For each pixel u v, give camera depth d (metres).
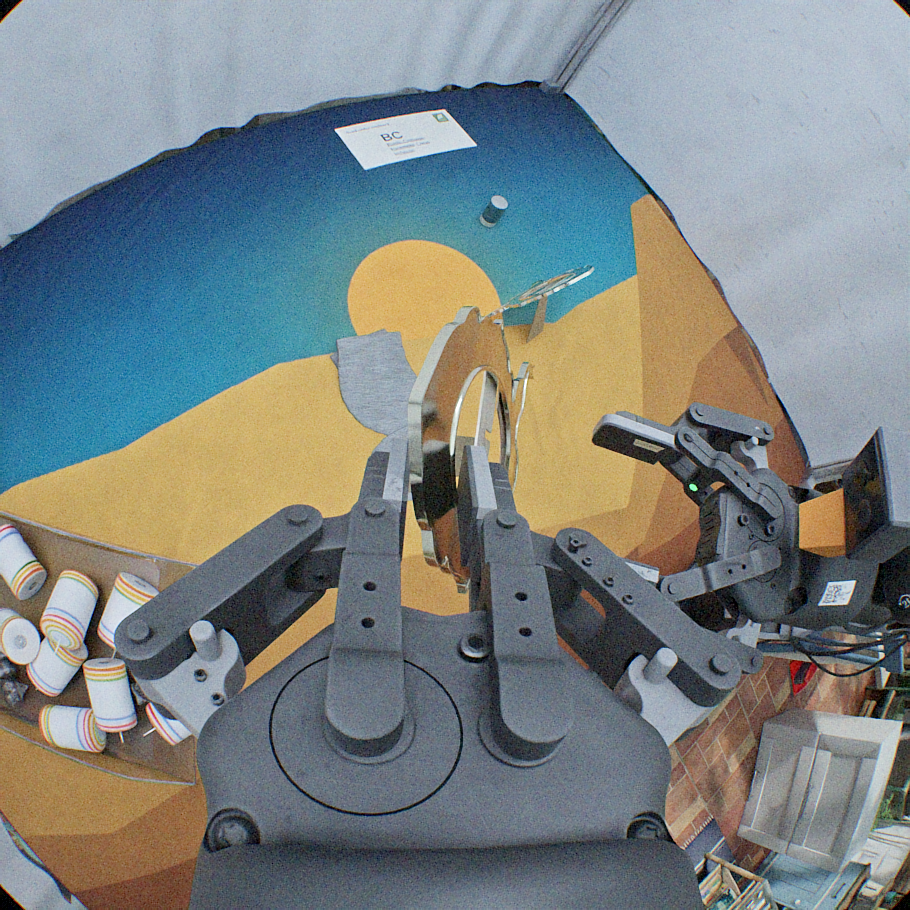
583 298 0.675
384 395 0.537
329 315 0.538
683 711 0.078
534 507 0.573
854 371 0.636
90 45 0.242
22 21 0.136
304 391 0.510
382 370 0.538
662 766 0.062
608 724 0.069
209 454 0.460
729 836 1.594
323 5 0.400
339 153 0.593
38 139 0.307
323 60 0.513
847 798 1.113
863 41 0.273
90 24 0.214
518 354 0.612
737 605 0.192
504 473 0.147
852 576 0.163
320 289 0.540
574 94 0.818
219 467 0.461
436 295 0.591
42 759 0.296
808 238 0.601
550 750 0.061
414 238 0.600
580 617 0.116
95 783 0.319
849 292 0.583
